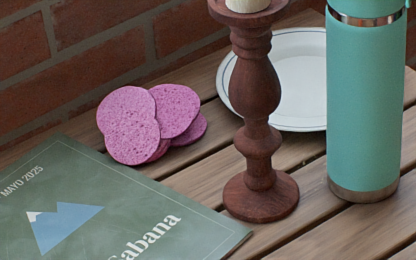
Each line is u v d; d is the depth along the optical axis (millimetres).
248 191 1062
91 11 1217
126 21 1260
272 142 1024
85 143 1174
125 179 1113
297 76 1234
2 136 1221
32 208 1088
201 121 1181
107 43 1255
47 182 1118
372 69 963
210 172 1120
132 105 1150
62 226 1063
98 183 1111
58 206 1087
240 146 1026
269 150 1021
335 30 956
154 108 1141
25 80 1205
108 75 1279
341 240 1025
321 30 1281
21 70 1192
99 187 1106
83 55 1241
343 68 973
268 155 1032
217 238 1034
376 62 959
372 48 949
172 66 1337
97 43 1247
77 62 1240
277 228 1046
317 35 1275
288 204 1057
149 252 1025
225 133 1169
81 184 1112
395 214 1048
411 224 1035
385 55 957
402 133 1146
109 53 1264
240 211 1055
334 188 1070
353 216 1050
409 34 1614
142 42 1289
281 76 1236
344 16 941
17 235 1057
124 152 1131
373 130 1005
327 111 1030
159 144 1138
